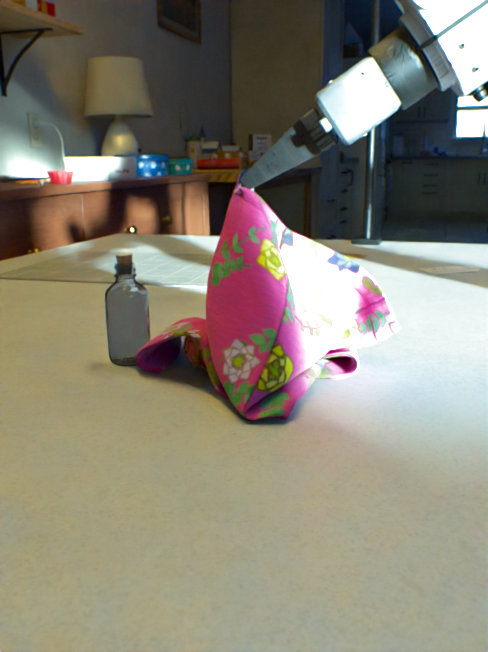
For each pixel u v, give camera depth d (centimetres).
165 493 35.6
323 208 430.4
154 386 52.4
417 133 928.2
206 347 50.4
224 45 393.9
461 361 57.8
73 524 32.7
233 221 51.1
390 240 705.2
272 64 397.8
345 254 121.1
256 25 394.8
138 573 28.8
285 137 48.4
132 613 26.3
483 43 42.4
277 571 28.8
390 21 809.0
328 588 27.6
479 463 38.7
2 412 47.4
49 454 40.5
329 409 47.2
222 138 402.1
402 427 43.9
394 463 38.8
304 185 397.9
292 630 25.2
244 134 414.5
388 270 104.2
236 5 395.3
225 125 405.9
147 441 42.2
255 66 401.3
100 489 36.2
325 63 401.5
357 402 48.5
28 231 145.2
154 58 302.1
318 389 51.3
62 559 29.9
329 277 55.4
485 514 33.2
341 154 506.3
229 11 398.4
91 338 66.7
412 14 44.7
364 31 871.8
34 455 40.4
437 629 25.2
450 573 28.5
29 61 212.6
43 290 91.5
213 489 36.0
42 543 31.1
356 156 566.8
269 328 46.7
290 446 41.2
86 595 27.4
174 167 236.3
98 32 252.8
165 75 315.1
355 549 30.4
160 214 213.2
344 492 35.5
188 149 334.7
